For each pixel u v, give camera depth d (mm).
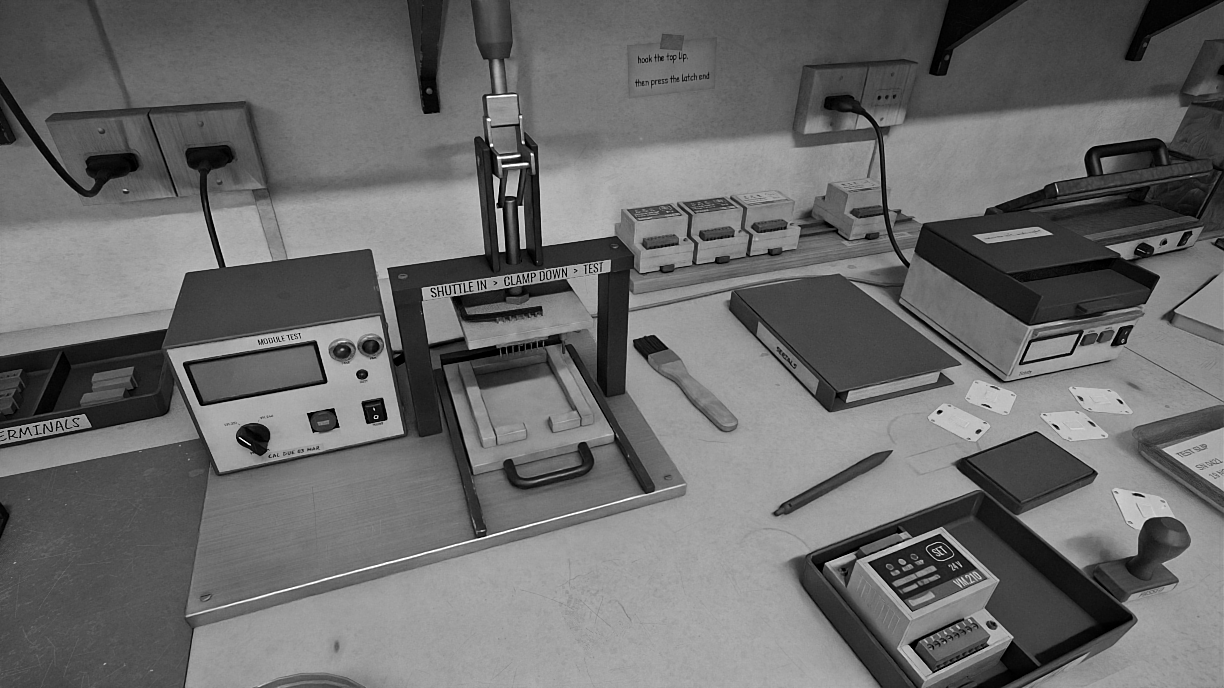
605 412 598
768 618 454
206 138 673
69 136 633
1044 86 1061
